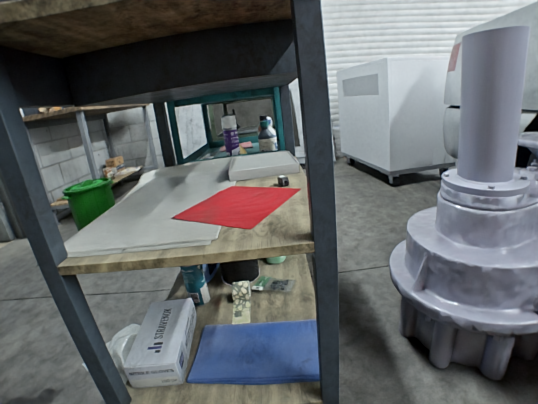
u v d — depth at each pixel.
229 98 1.093
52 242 0.425
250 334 0.735
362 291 1.075
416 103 1.982
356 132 2.565
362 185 2.295
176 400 0.570
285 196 0.631
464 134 0.644
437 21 2.951
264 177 0.812
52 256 0.422
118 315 1.073
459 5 2.891
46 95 0.444
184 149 3.134
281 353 0.666
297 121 3.147
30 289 1.300
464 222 0.647
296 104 3.131
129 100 0.606
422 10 2.913
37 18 0.302
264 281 0.961
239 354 0.675
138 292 1.217
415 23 2.959
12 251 1.783
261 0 0.370
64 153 2.464
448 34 2.991
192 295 0.862
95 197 1.615
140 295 1.194
